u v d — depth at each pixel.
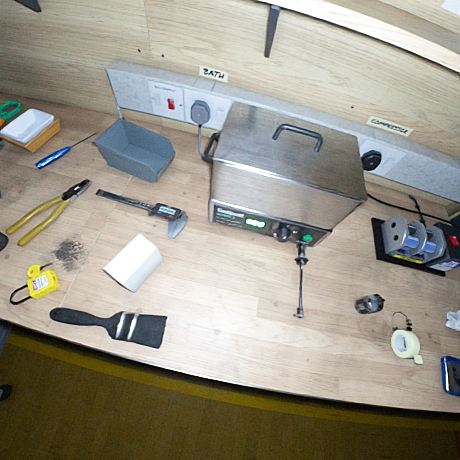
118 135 0.532
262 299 0.442
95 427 0.893
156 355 0.366
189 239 0.480
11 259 0.397
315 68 0.432
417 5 0.308
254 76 0.471
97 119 0.614
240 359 0.384
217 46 0.432
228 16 0.383
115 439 0.885
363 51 0.386
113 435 0.891
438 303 0.500
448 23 0.315
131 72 0.467
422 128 0.484
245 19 0.382
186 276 0.440
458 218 0.704
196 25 0.404
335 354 0.411
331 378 0.390
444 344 0.452
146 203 0.498
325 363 0.401
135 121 0.632
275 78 0.466
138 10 0.394
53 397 0.915
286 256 0.497
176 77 0.481
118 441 0.884
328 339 0.423
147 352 0.366
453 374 0.418
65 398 0.923
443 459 1.005
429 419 1.098
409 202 0.654
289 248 0.508
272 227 0.453
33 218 0.444
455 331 0.471
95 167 0.532
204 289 0.434
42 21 0.428
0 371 0.917
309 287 0.470
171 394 1.006
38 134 0.511
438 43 0.242
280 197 0.368
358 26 0.244
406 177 0.561
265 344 0.402
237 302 0.432
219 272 0.455
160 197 0.519
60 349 1.011
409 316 0.472
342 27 0.362
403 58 0.378
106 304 0.391
